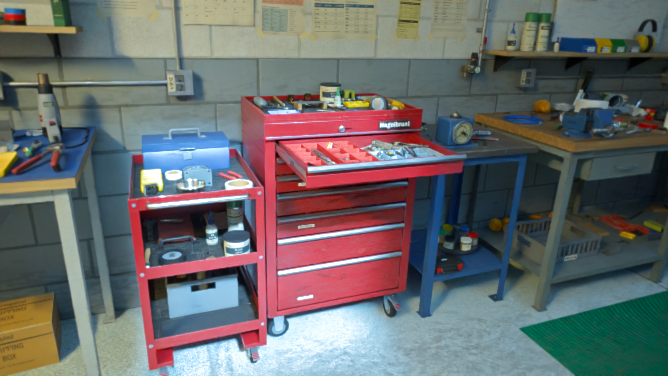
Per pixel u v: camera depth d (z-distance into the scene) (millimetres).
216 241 1878
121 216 2128
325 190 1900
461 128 2054
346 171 1495
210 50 2037
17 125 1865
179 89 1989
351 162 1606
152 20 1915
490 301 2450
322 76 2262
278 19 2097
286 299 2015
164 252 1747
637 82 3061
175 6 1916
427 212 2771
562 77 2788
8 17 1604
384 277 2175
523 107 2779
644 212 3239
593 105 2434
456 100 2590
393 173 1560
